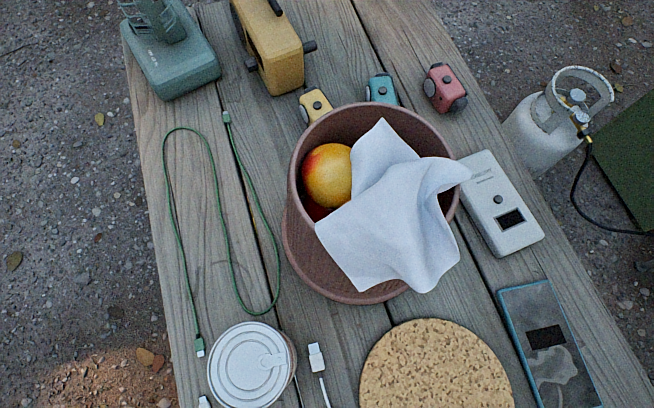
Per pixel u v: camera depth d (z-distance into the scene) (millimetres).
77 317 1207
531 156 1158
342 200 334
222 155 516
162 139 525
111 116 1491
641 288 1255
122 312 1210
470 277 457
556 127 1051
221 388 311
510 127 1179
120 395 1125
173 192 495
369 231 266
